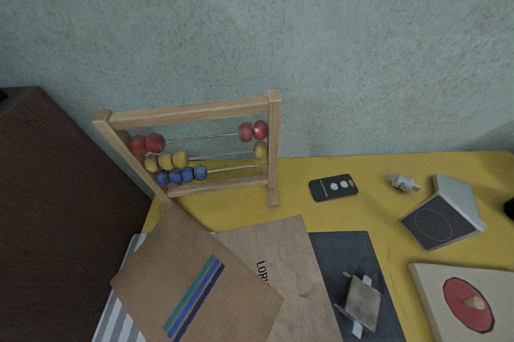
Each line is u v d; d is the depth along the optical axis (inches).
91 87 13.31
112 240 18.12
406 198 15.20
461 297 10.74
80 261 14.90
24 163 11.54
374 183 16.14
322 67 12.44
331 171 17.06
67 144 14.14
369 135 17.27
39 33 10.74
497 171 16.35
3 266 10.49
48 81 12.93
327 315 10.95
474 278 11.22
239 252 13.14
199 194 16.21
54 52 11.52
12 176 10.97
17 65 12.08
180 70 12.47
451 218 10.62
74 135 14.69
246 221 14.61
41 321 12.20
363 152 19.09
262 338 10.40
